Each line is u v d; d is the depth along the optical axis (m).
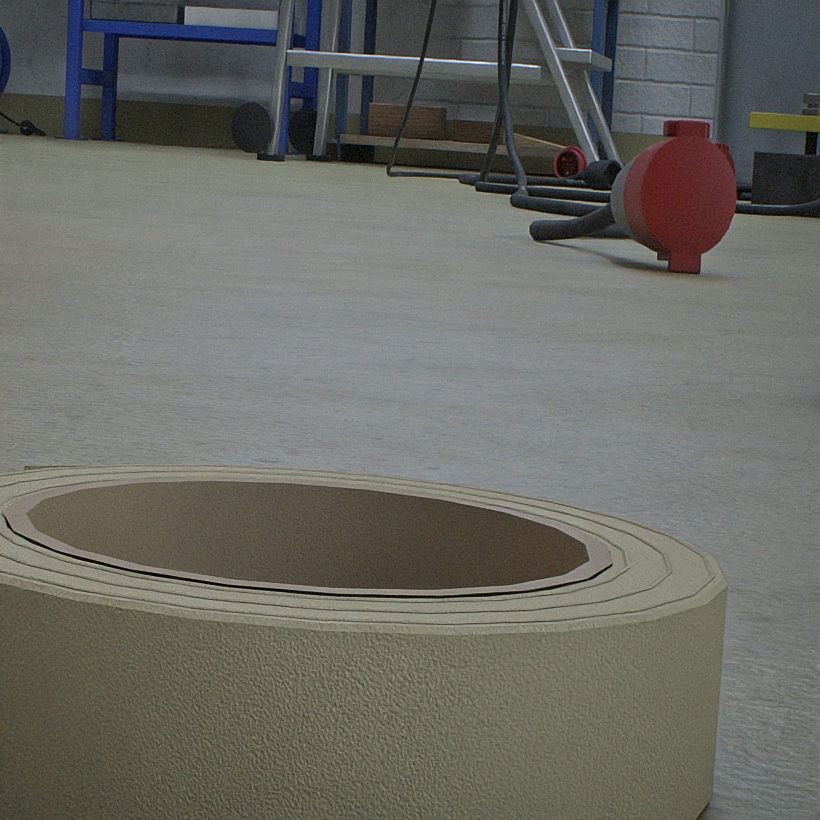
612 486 0.558
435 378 0.779
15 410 0.624
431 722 0.248
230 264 1.328
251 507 0.337
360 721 0.247
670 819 0.272
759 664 0.373
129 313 0.954
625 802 0.263
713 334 1.056
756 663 0.373
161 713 0.249
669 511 0.526
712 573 0.288
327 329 0.941
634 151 6.237
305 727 0.246
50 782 0.256
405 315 1.041
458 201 2.973
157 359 0.780
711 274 1.590
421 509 0.333
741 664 0.372
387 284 1.246
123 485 0.326
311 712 0.246
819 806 0.293
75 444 0.568
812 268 1.793
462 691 0.248
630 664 0.260
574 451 0.618
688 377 0.844
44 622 0.255
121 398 0.666
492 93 6.321
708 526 0.508
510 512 0.324
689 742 0.274
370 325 0.975
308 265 1.369
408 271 1.377
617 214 1.660
